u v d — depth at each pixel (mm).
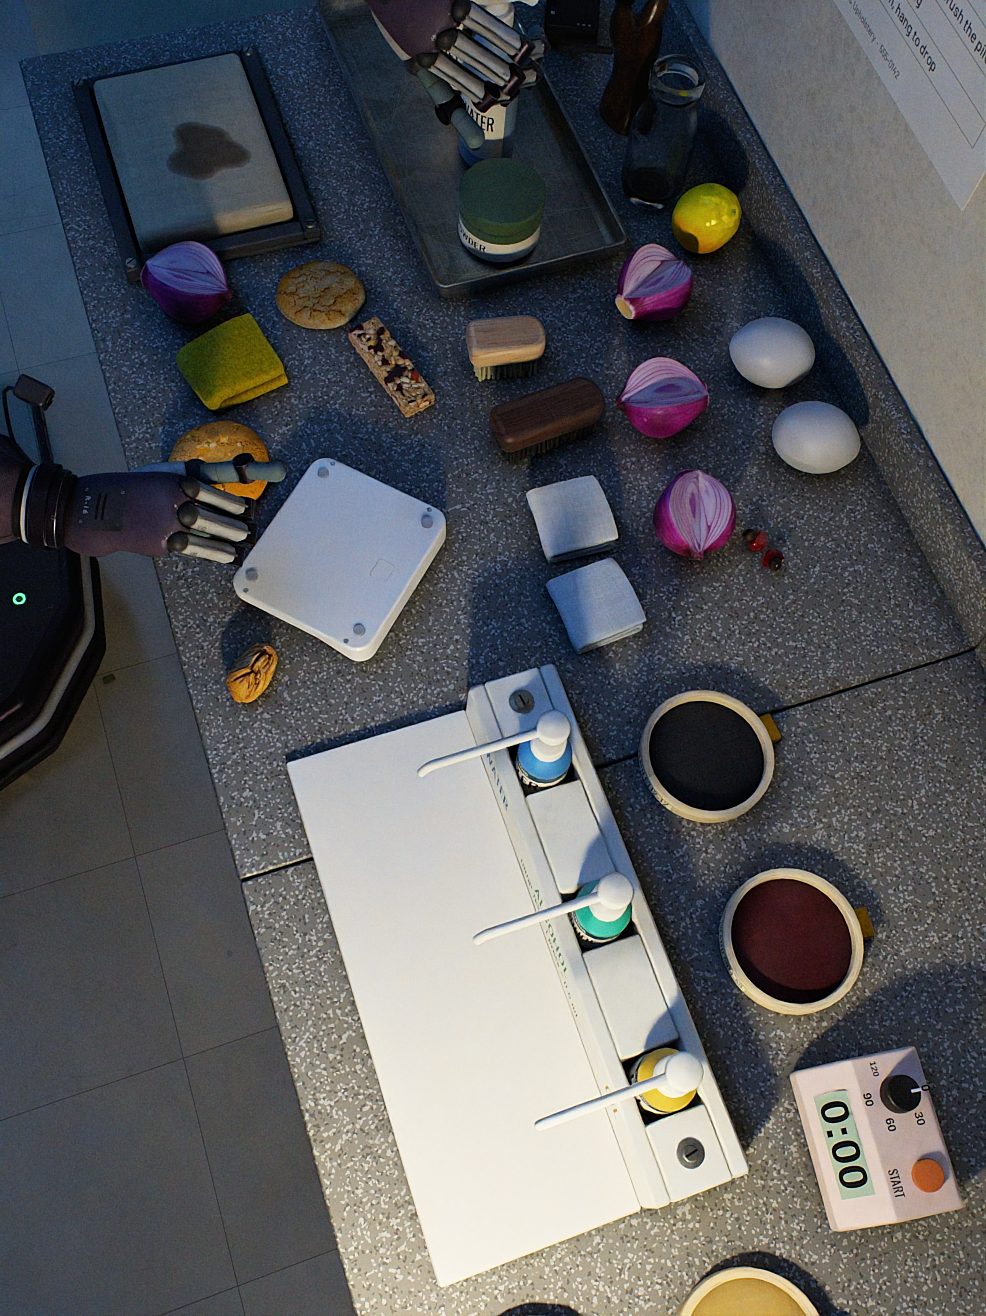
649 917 928
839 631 1088
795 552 1116
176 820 1904
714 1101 880
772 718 1041
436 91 909
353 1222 883
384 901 966
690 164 1287
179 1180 1710
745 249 1248
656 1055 867
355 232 1225
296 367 1159
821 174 1145
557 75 1324
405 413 1138
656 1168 861
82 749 1938
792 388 1186
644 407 1102
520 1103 915
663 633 1077
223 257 1195
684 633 1078
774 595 1098
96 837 1886
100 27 2394
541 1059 928
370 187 1248
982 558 1056
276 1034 1792
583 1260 883
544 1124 801
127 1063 1764
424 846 985
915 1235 903
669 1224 895
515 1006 941
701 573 1102
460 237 1218
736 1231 896
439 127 1279
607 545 1102
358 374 1160
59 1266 1661
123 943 1828
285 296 1176
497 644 1063
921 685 1073
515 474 1129
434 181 1251
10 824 1885
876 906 995
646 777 1014
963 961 983
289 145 1241
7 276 2274
